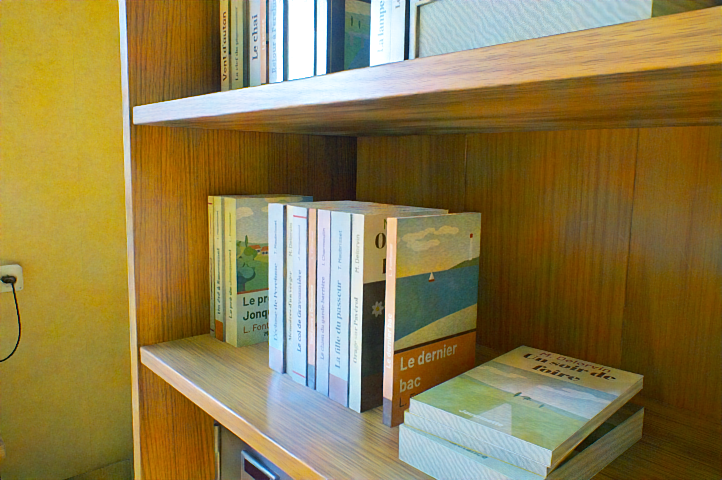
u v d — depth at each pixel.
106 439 1.793
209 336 0.720
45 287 1.632
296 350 0.574
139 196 0.658
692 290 0.520
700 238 0.512
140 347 0.678
